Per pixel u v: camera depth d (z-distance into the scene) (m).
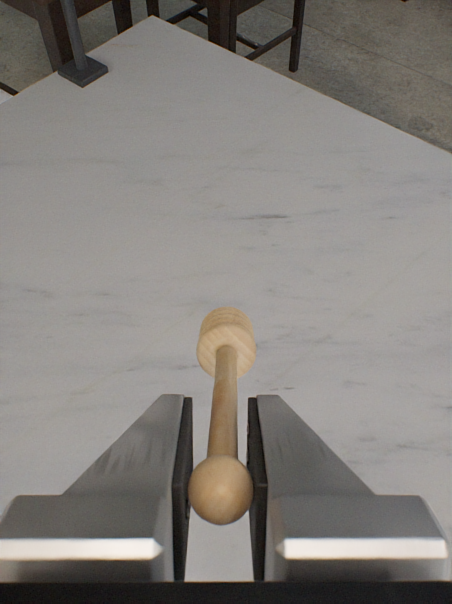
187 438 0.104
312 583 0.061
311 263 0.655
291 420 0.108
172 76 0.871
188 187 0.726
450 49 2.306
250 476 0.097
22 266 0.643
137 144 0.774
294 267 0.651
